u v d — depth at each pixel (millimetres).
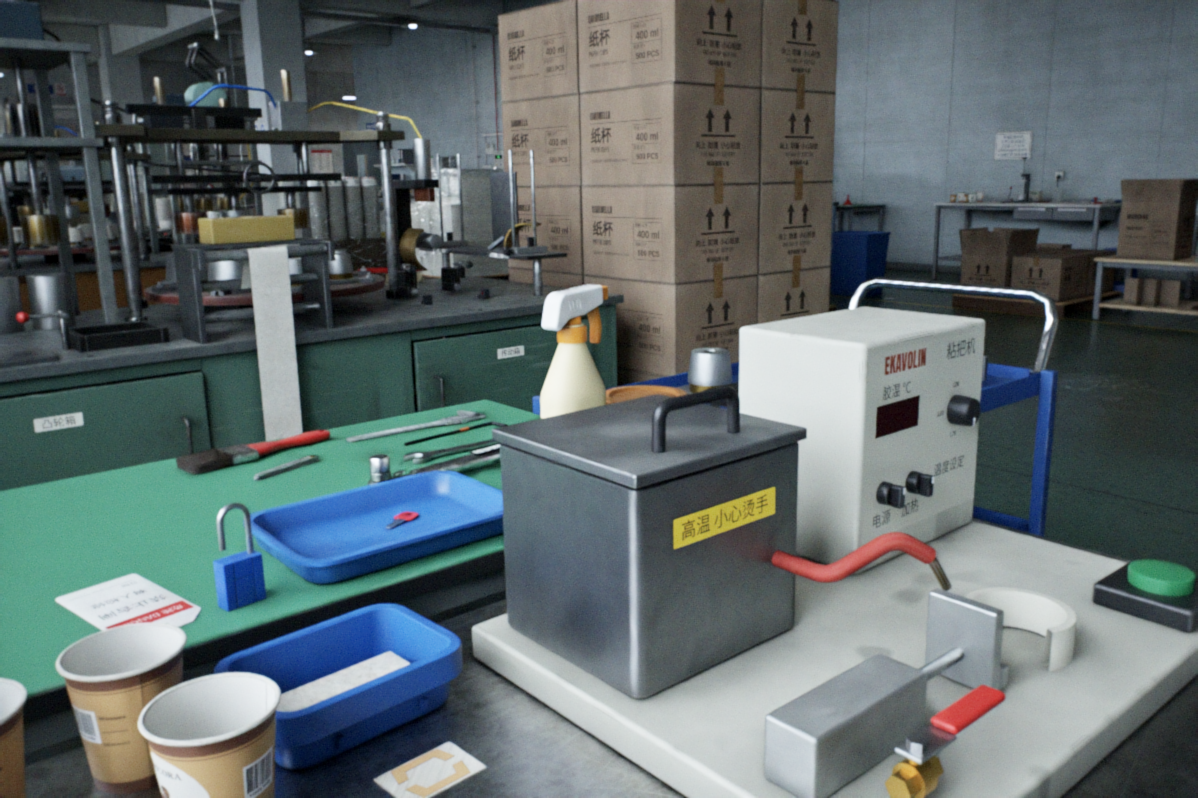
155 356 2374
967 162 11060
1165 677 722
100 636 679
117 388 2331
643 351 3653
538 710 741
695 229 3493
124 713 631
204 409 2473
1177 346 6593
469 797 638
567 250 3906
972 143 10979
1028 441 4358
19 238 5062
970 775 603
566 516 720
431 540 986
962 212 11200
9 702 616
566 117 3787
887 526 922
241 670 729
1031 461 4059
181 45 21611
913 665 738
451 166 19177
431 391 2900
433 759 678
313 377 2670
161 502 1178
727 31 3444
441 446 1404
